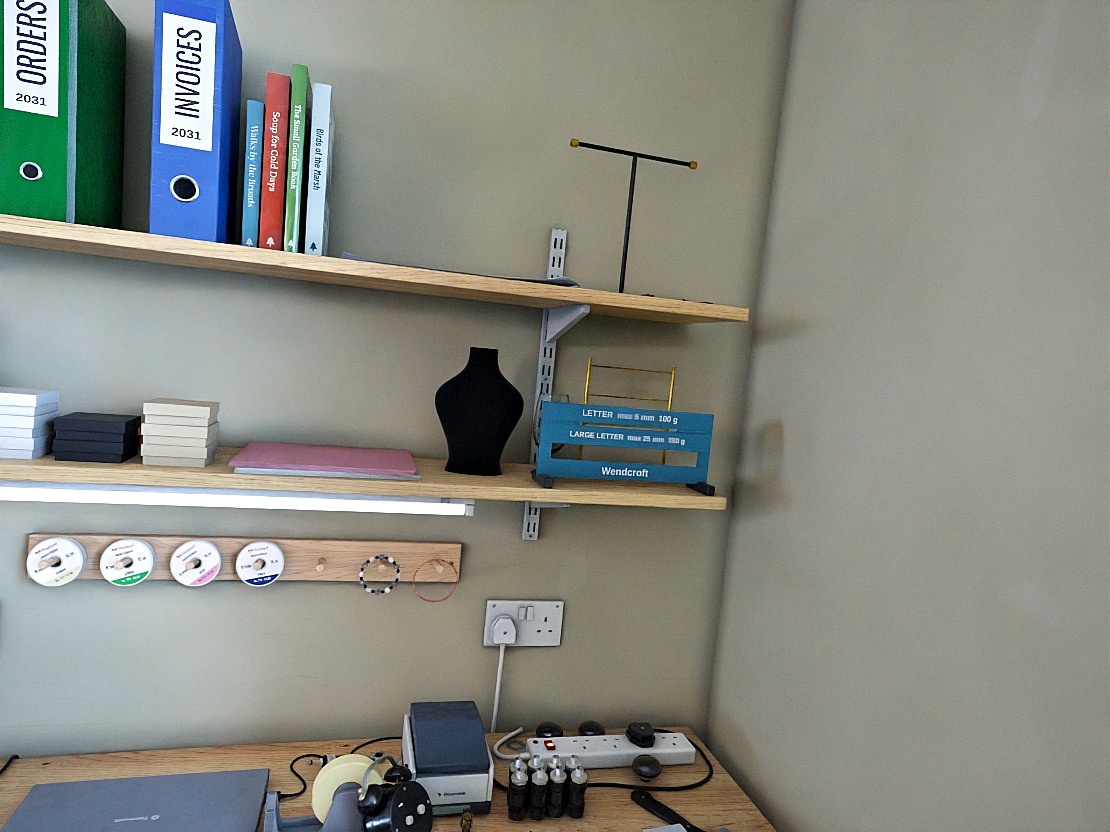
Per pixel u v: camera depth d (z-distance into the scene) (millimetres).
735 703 1407
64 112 917
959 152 974
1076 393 795
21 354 1141
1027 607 833
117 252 1037
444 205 1268
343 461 1095
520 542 1368
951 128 991
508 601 1367
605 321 1362
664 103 1344
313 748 1271
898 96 1094
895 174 1085
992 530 882
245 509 1243
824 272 1230
